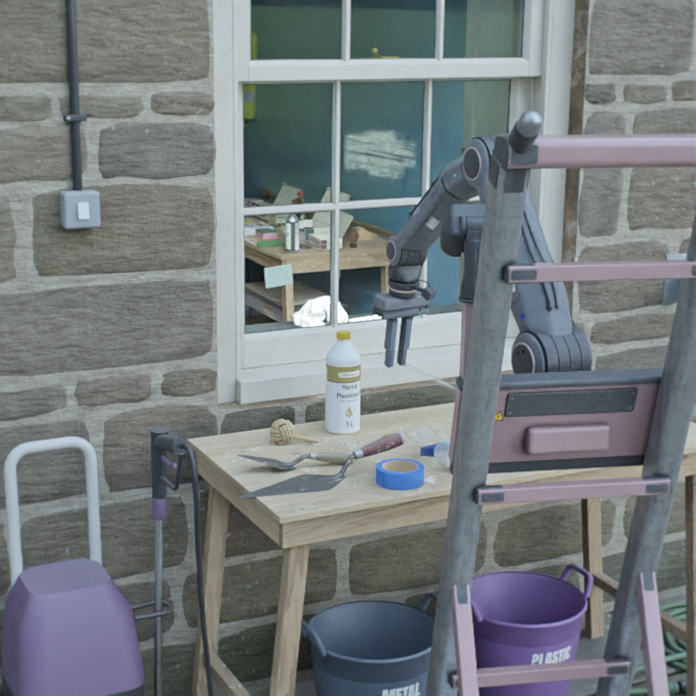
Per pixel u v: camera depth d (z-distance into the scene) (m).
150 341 3.177
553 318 2.575
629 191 3.705
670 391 2.470
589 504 3.738
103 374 3.148
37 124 2.946
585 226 3.663
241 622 3.473
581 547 3.924
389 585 3.652
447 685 2.729
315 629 3.364
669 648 3.821
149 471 3.252
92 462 3.021
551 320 2.572
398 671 3.175
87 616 2.900
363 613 3.462
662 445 2.522
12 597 2.962
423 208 2.919
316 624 3.370
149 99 3.044
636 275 2.287
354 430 3.279
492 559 3.792
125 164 3.050
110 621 2.915
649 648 2.639
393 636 3.464
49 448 2.971
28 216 2.984
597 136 2.189
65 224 2.983
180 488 3.306
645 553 2.643
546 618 3.636
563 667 2.742
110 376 3.155
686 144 2.196
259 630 3.500
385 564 3.630
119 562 3.276
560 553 3.894
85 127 2.994
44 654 2.856
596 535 3.776
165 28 3.018
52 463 3.140
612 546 3.981
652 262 2.295
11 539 2.974
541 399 2.494
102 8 2.946
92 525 3.051
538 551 3.856
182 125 3.089
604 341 3.785
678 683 3.566
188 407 3.262
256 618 3.490
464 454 2.453
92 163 3.020
